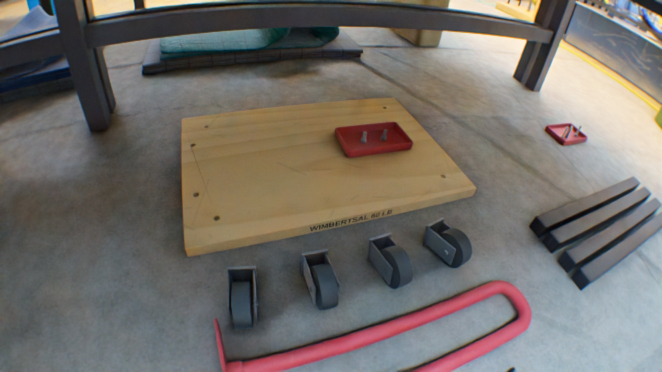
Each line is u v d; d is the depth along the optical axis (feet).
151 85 2.336
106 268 1.189
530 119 2.570
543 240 1.523
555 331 1.164
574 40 5.353
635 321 1.182
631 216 1.640
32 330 0.923
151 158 1.717
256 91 2.367
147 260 1.251
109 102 1.957
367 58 3.069
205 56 2.581
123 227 1.354
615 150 2.424
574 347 1.104
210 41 2.667
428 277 1.342
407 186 1.666
